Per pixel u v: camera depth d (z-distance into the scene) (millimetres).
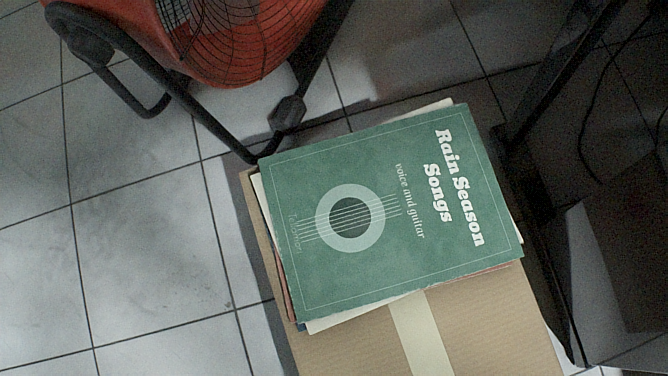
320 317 562
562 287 791
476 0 1036
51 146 977
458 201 595
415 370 571
